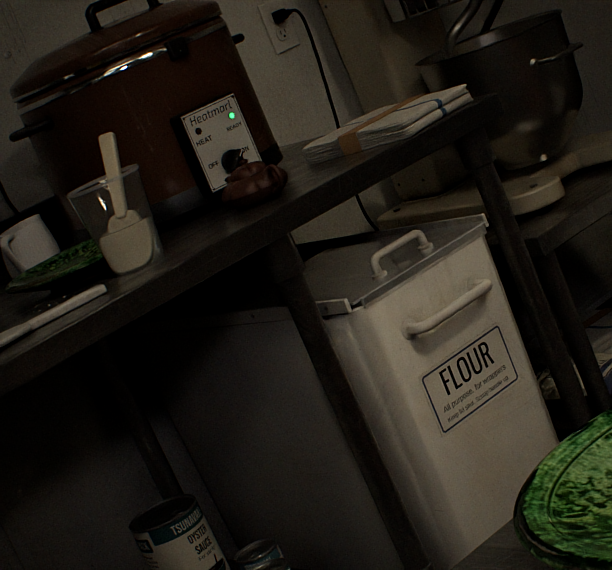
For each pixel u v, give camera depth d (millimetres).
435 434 2290
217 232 2102
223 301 2623
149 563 2470
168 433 2819
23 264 2396
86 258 2258
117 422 2744
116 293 1936
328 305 2225
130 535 2742
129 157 2274
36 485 2615
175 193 2296
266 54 3045
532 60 2797
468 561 824
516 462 2409
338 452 2408
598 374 2771
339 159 2345
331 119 3152
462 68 2801
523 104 2813
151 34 2254
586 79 3723
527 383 2436
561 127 2883
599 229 3712
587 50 3735
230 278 2812
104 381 2732
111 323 1895
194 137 2270
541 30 2804
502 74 2792
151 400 2799
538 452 2445
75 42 2284
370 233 2615
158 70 2263
